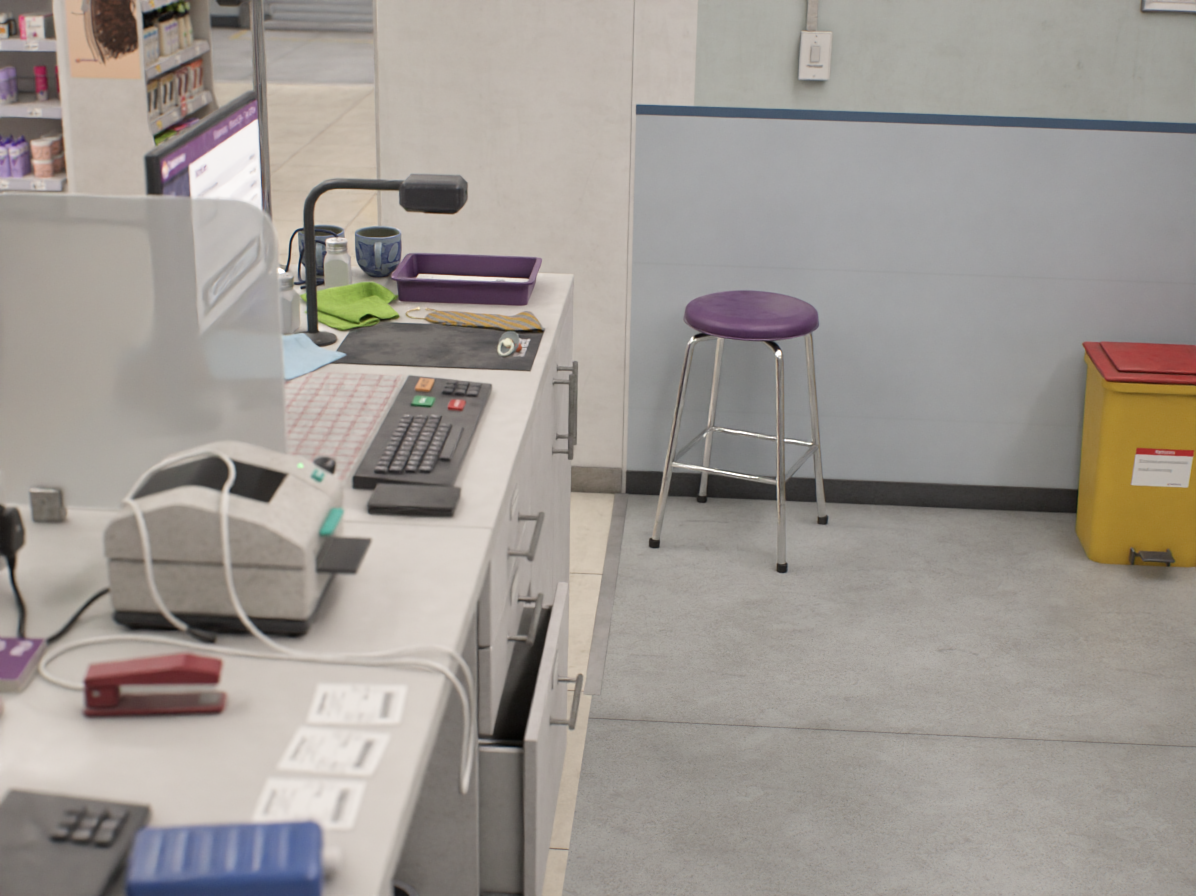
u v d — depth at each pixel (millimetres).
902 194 4435
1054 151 4370
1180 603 4179
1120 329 4519
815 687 3750
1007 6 4255
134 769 1640
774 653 3896
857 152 4405
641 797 3323
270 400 2115
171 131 7776
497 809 2350
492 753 2320
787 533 4536
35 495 2173
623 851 3151
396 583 2041
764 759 3464
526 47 4369
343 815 1573
